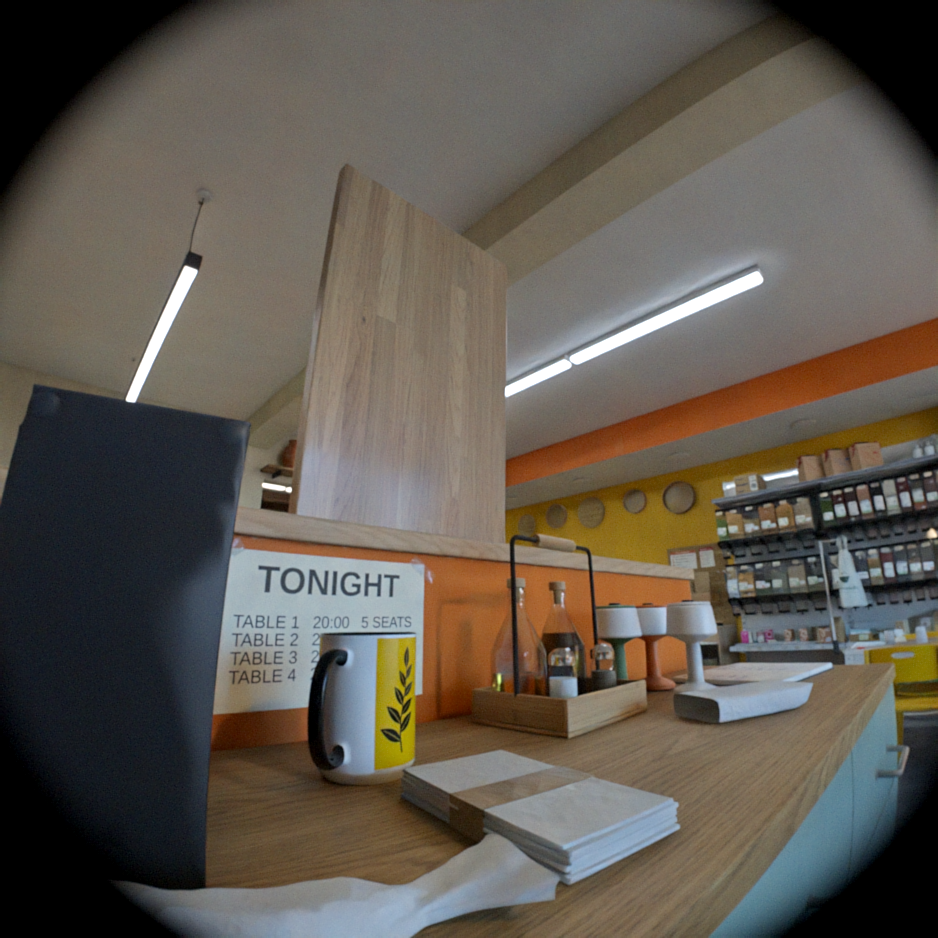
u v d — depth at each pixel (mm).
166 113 1809
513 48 1665
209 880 201
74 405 211
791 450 4791
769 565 4681
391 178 2254
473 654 703
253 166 2133
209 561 224
